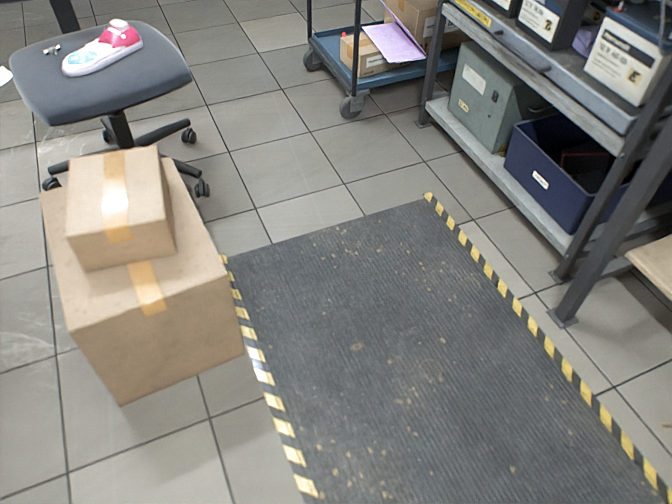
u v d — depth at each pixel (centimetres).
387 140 207.4
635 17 128.4
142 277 114.6
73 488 119.5
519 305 155.8
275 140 206.2
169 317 116.9
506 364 142.3
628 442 129.2
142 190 115.6
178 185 134.6
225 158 198.0
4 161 194.1
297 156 199.7
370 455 125.5
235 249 168.1
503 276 163.1
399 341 146.5
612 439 129.4
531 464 124.8
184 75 153.0
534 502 119.2
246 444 127.0
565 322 151.6
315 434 128.6
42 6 277.4
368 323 150.1
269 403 133.9
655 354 145.9
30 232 171.0
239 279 159.5
